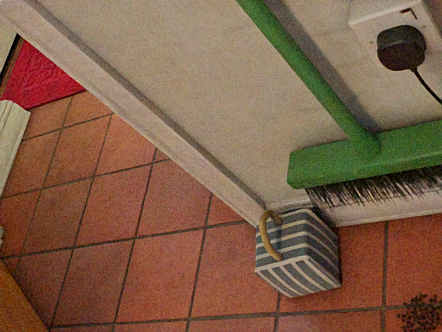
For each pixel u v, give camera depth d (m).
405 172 0.942
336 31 0.823
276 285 1.159
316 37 0.837
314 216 1.151
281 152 1.079
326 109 0.875
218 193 1.211
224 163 1.137
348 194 1.030
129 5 0.842
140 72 0.957
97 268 1.557
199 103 0.999
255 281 1.277
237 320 1.256
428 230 1.125
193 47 0.891
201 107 1.007
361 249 1.180
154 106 1.018
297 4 0.794
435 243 1.106
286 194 1.195
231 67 0.915
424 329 1.038
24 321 1.468
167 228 1.491
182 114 1.031
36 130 2.040
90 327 1.471
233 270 1.322
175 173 1.570
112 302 1.471
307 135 1.026
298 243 1.106
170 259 1.436
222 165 1.139
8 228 1.855
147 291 1.427
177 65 0.930
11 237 1.824
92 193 1.716
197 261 1.389
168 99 1.003
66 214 1.733
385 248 1.156
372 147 0.929
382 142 0.947
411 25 0.744
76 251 1.633
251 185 1.188
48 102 2.079
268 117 1.001
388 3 0.738
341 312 1.141
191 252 1.411
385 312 1.095
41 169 1.912
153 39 0.890
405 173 0.947
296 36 0.842
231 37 0.863
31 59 2.288
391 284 1.114
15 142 2.047
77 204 1.728
